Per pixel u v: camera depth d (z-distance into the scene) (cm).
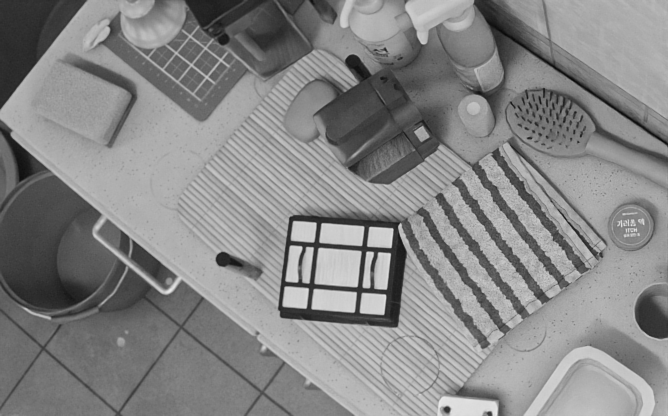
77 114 115.5
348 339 113.2
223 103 119.4
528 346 113.6
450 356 112.8
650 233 114.1
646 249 115.9
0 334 190.0
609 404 112.0
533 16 108.8
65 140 118.4
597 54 106.2
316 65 119.9
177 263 115.3
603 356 107.5
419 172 117.2
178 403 187.6
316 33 121.3
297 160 117.5
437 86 119.9
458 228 114.2
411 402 111.8
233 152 117.6
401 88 104.2
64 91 116.1
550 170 117.8
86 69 120.3
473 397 111.8
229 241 115.4
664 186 116.3
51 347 189.5
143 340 190.0
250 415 187.3
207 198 116.5
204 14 101.5
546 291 112.8
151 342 190.0
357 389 112.5
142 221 116.3
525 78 120.1
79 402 187.4
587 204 117.0
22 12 198.2
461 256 113.5
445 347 113.0
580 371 112.7
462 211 114.6
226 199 116.4
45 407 187.1
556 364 113.2
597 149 116.7
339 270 111.8
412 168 117.0
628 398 112.2
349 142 103.3
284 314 113.1
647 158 116.3
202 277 115.0
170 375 188.7
